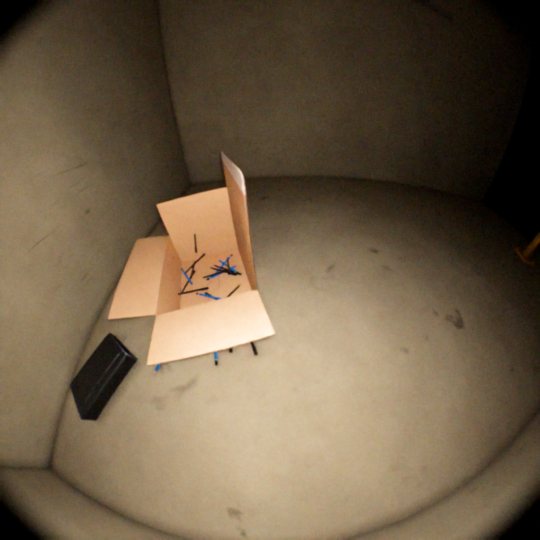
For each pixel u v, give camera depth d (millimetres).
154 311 461
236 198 453
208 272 829
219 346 365
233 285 766
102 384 380
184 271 818
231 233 875
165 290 578
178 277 768
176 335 395
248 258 530
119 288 490
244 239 506
